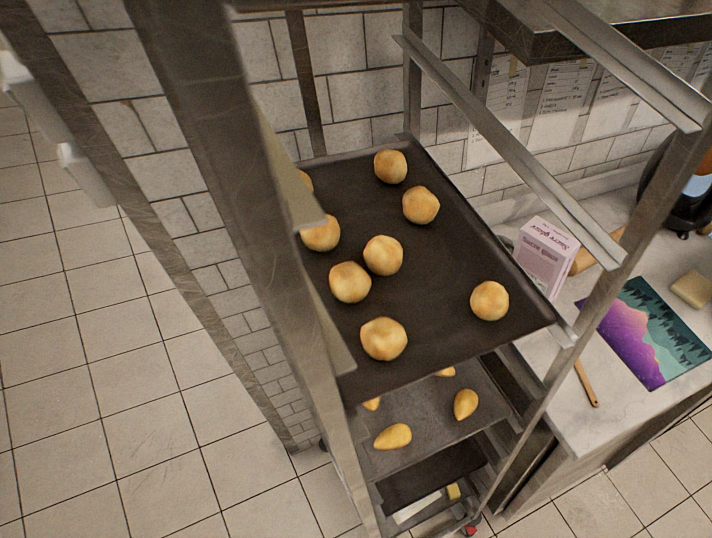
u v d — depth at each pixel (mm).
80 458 1573
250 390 1227
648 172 1116
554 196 490
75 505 1495
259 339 1085
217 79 148
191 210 749
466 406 795
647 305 1070
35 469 1534
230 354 1073
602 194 1275
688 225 1176
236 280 910
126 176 659
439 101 822
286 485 1627
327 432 403
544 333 981
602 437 868
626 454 1537
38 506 1478
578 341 563
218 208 677
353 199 648
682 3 651
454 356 533
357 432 468
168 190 706
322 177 663
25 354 1739
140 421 1670
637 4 623
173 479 1582
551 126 1012
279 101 684
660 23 618
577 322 549
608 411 901
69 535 1448
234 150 169
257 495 1594
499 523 1666
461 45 759
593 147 1148
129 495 1534
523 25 542
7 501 1472
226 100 154
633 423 895
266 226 202
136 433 1645
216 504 1560
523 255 898
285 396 1342
